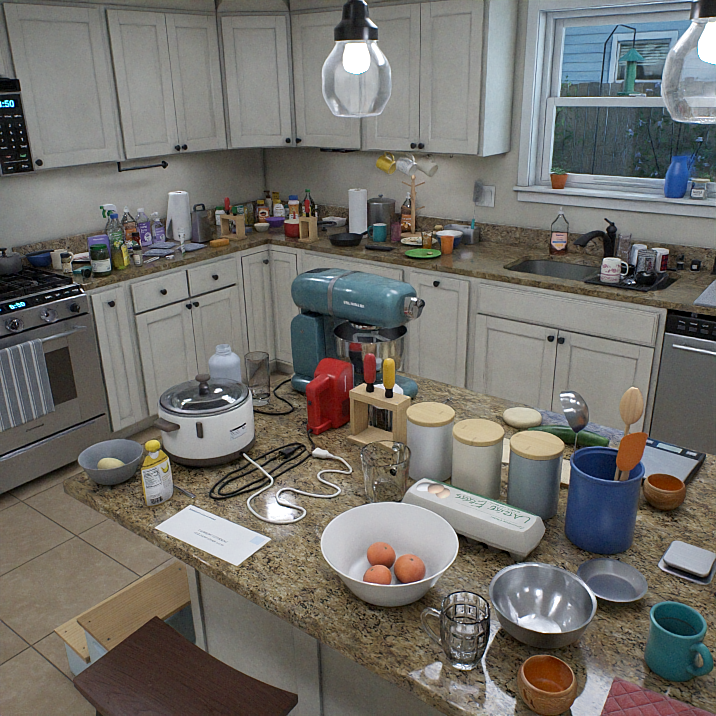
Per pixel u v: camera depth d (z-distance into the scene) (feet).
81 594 8.892
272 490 5.462
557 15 11.756
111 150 12.222
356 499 5.321
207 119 13.680
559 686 3.616
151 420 13.181
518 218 13.013
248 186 16.311
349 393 6.044
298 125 14.156
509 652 3.879
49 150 11.388
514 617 4.082
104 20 11.696
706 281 10.621
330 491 5.432
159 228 13.886
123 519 5.187
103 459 5.624
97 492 5.489
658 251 10.955
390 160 13.375
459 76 11.735
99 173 13.314
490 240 13.429
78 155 11.770
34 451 10.969
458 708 3.554
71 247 13.116
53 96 11.237
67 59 11.287
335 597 4.320
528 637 3.741
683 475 5.387
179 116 13.161
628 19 11.247
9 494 11.108
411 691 3.740
